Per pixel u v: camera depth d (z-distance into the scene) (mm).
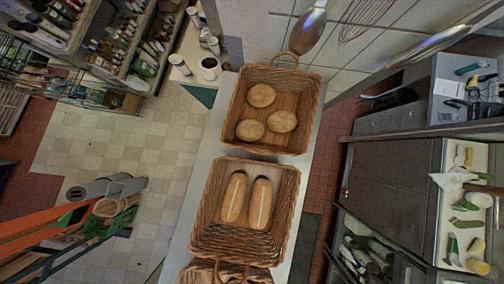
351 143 1415
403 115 1061
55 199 1510
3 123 1516
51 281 1413
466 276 613
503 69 895
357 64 295
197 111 1646
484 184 665
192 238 247
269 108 358
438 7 174
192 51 760
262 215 276
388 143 996
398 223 809
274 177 335
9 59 1024
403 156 876
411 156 832
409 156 843
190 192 336
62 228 1075
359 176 1197
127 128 1620
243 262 240
